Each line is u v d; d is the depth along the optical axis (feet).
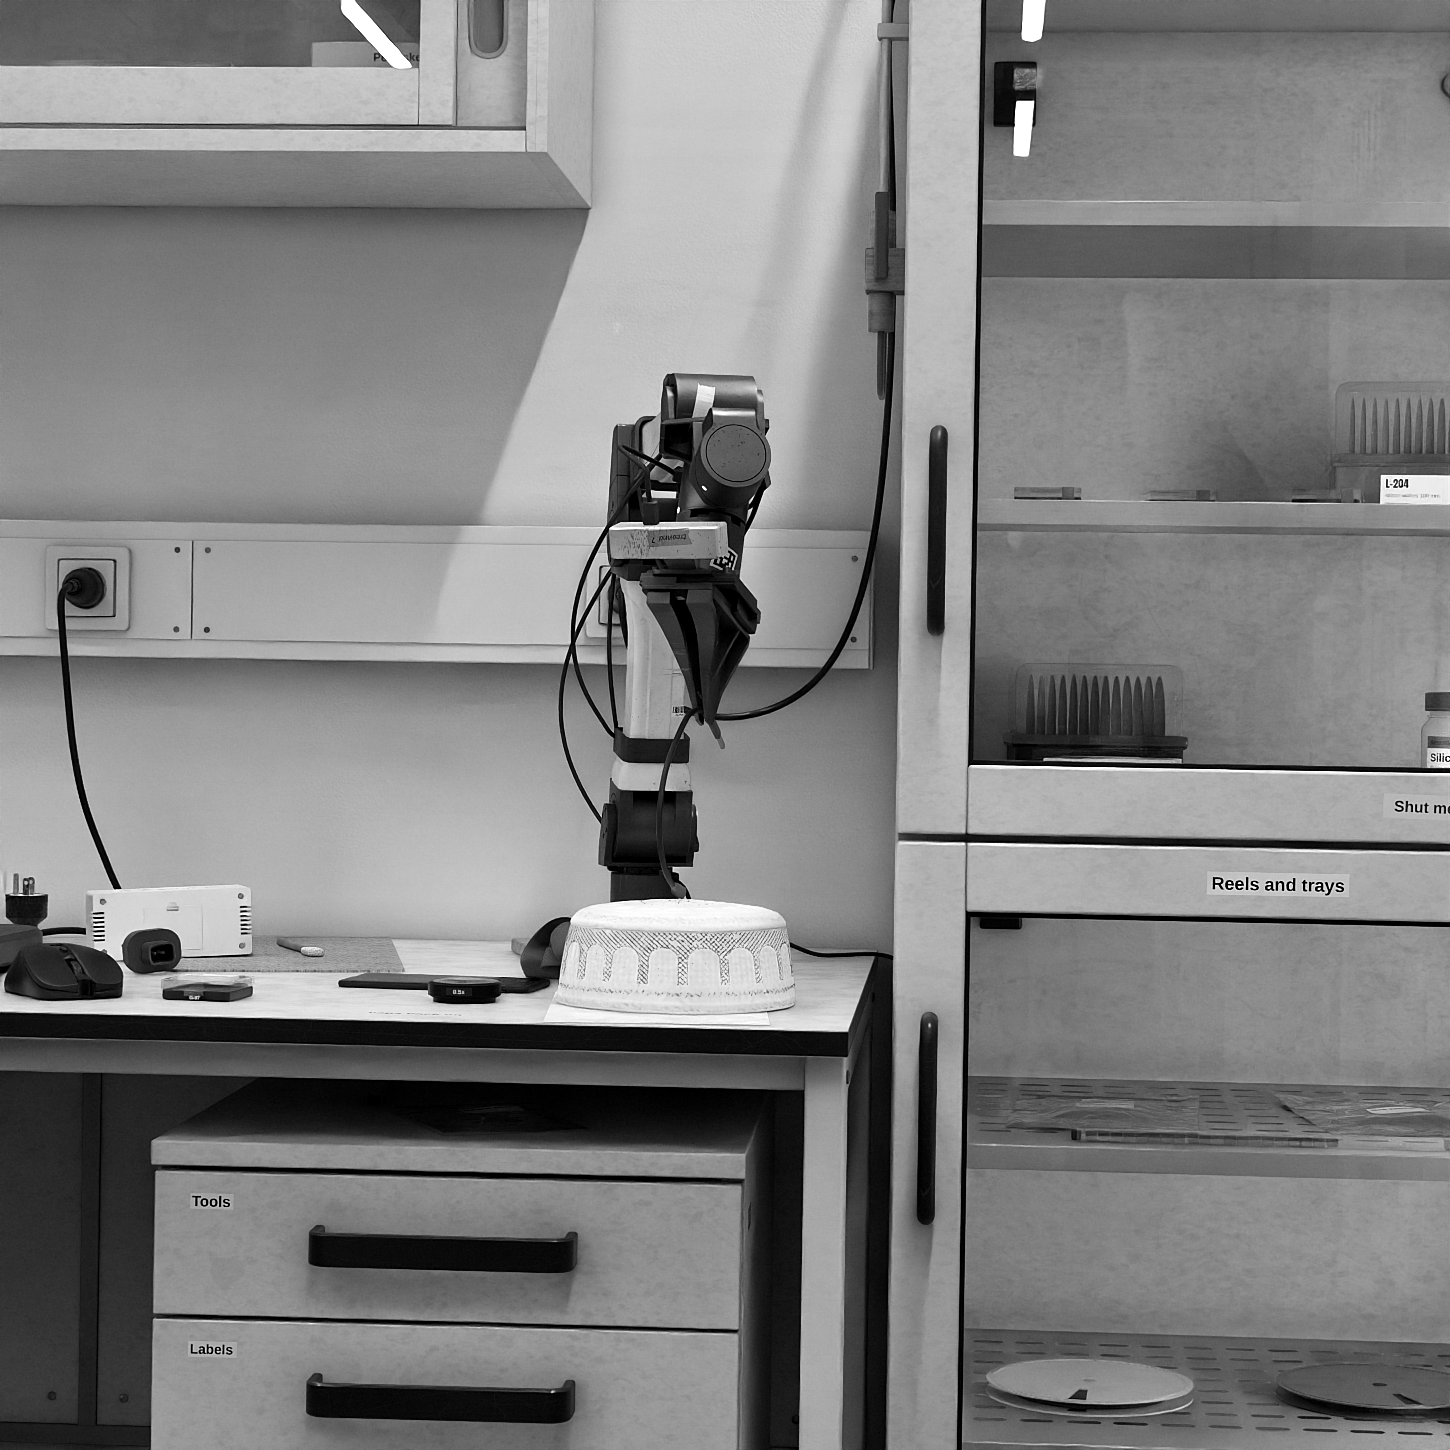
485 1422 8.027
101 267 10.413
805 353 10.248
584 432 10.303
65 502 10.431
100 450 10.420
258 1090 9.070
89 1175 10.191
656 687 9.450
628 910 8.217
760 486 8.567
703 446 8.339
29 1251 10.217
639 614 9.411
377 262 10.346
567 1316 8.013
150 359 10.405
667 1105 8.884
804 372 10.249
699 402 8.602
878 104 10.222
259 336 10.378
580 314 10.300
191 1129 8.265
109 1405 10.203
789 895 10.272
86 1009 8.006
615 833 9.544
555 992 8.609
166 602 10.160
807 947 10.270
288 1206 8.049
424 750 10.353
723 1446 7.994
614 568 9.522
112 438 10.417
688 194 10.270
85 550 10.147
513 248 10.314
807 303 10.246
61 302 10.424
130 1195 10.190
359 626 10.116
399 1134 8.232
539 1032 7.839
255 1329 8.057
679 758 9.494
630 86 10.280
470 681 10.340
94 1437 10.198
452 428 10.335
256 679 10.391
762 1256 9.068
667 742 9.478
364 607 10.114
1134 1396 8.984
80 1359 10.200
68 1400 10.213
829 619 10.006
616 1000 8.124
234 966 9.178
